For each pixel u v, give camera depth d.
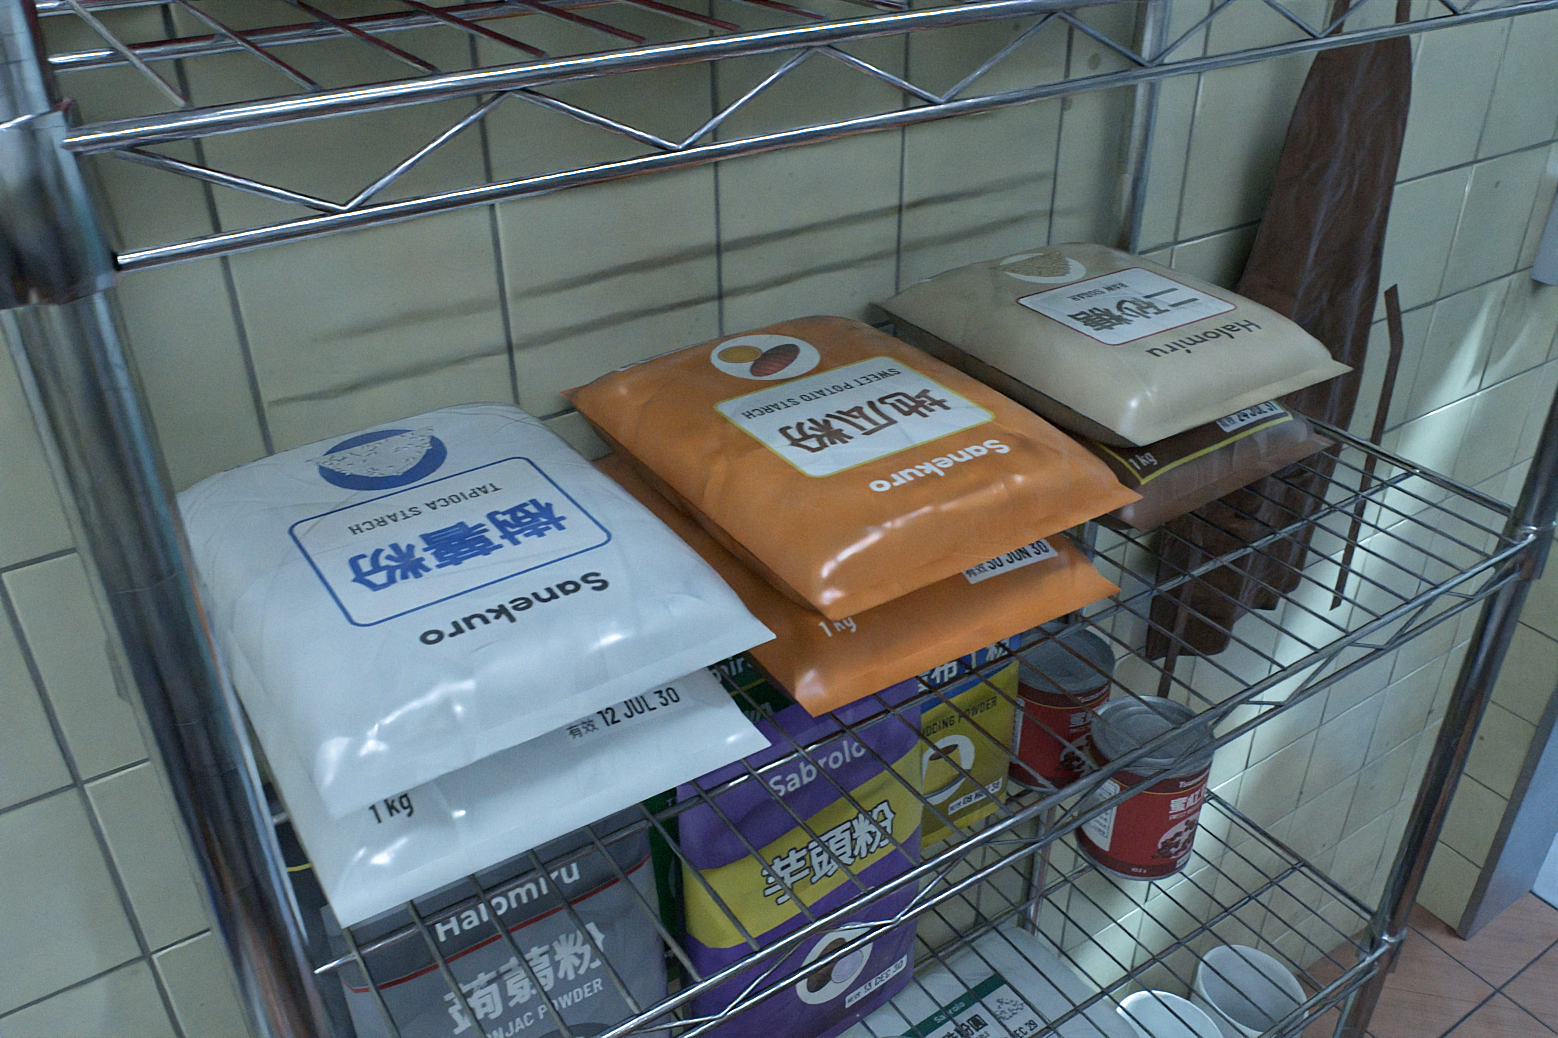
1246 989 1.789
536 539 0.589
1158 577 1.277
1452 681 1.942
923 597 0.655
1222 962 1.781
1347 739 1.811
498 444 0.669
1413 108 1.228
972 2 0.378
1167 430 0.737
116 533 0.303
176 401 0.701
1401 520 1.606
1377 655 0.742
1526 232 1.461
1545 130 1.385
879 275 0.944
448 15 0.357
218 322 0.695
